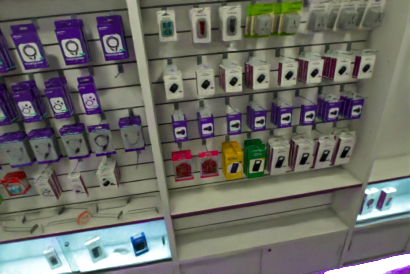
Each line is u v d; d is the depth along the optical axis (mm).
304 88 1417
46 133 1172
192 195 1543
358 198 1573
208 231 1778
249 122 1360
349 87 1453
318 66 1211
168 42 1197
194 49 1230
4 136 1167
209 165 1396
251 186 1579
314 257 1791
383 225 1783
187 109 1365
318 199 1828
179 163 1371
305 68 1229
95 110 1156
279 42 1276
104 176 1305
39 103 1144
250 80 1228
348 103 1362
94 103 1136
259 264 1759
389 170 1614
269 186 1564
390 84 1235
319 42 1306
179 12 1146
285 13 1100
